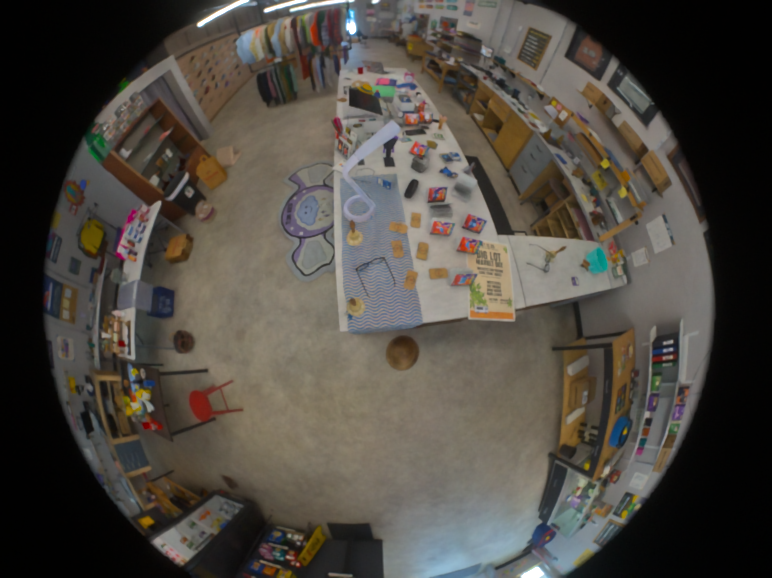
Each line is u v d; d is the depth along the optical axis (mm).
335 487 1439
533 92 1326
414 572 970
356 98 1031
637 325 872
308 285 1875
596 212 1092
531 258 1006
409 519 1333
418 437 1587
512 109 1558
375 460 1529
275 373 1690
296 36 1182
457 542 1172
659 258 538
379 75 1532
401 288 951
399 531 1279
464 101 2589
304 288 1868
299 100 2710
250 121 2593
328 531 1253
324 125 2435
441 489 1438
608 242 1093
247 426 1550
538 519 1127
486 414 1629
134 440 1042
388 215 1035
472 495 1398
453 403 1660
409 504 1394
